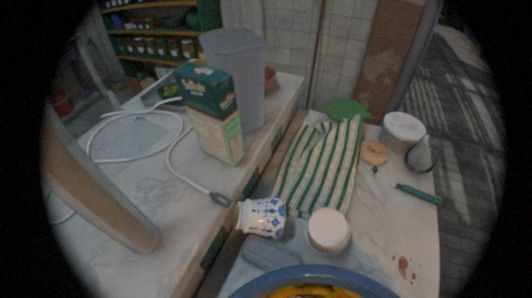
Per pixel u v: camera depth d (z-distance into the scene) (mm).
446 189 1420
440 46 3689
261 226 363
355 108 599
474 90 2496
